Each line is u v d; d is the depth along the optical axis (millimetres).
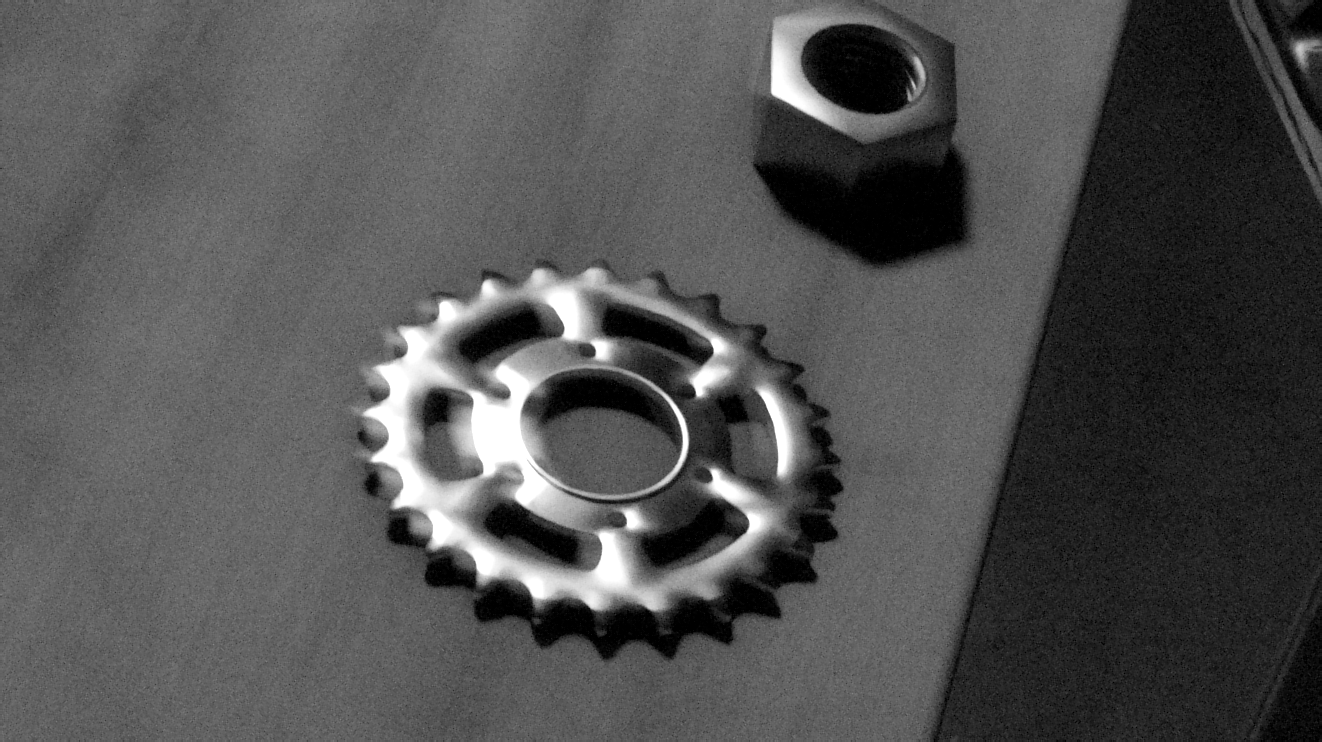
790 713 559
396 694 549
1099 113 654
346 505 569
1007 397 607
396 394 580
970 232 629
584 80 637
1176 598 1815
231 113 618
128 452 569
